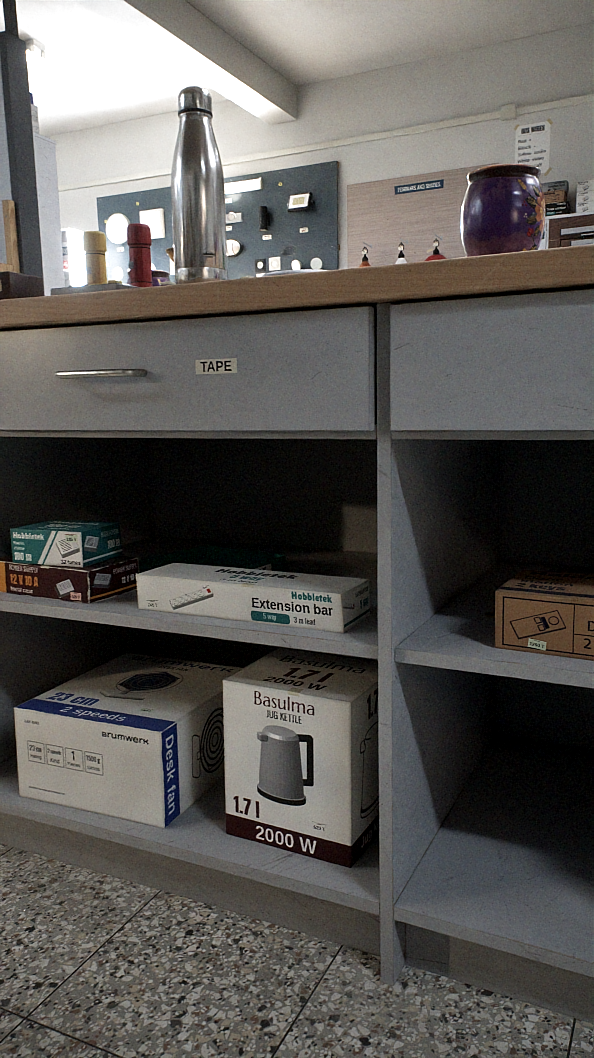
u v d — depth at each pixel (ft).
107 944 3.693
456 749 4.171
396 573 3.193
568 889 3.445
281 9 15.192
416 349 2.926
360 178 18.462
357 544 5.237
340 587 3.520
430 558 3.601
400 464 3.173
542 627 3.089
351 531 5.243
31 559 4.159
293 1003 3.315
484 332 2.813
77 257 21.111
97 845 4.225
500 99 16.948
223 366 3.283
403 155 17.969
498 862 3.644
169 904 3.966
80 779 4.149
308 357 3.115
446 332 2.870
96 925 3.826
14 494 4.735
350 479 5.195
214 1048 3.102
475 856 3.692
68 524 4.280
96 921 3.855
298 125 18.932
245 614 3.627
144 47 16.700
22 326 3.717
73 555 4.056
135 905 3.966
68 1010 3.311
